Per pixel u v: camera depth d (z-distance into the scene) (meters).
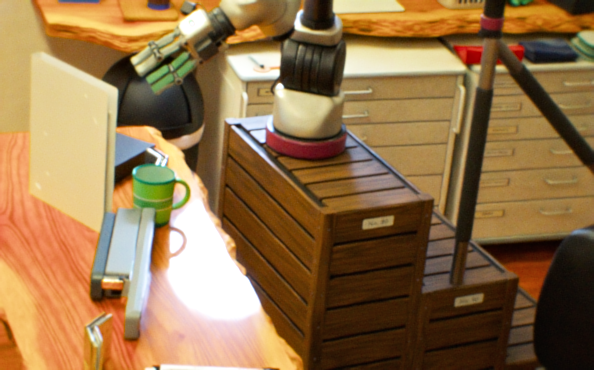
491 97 3.423
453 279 3.610
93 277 3.120
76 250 3.327
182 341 3.045
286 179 3.500
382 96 4.697
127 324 3.008
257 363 2.998
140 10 4.617
